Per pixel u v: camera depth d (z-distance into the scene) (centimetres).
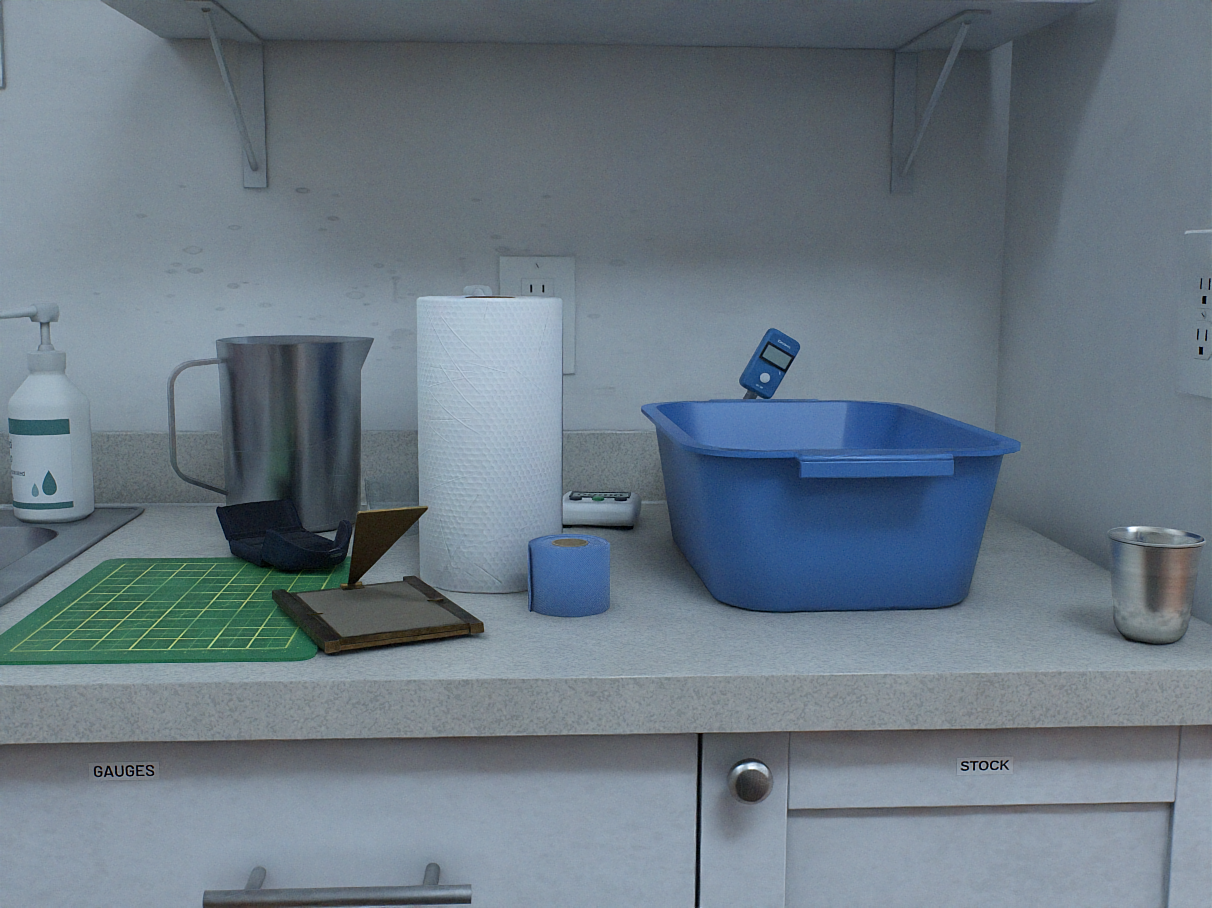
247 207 139.2
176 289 139.9
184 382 141.3
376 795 86.8
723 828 88.5
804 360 144.9
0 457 139.6
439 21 125.5
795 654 89.1
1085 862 91.1
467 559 104.4
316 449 125.8
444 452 104.1
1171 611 90.5
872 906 90.6
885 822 89.9
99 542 122.9
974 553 100.7
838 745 88.2
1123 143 115.4
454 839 87.5
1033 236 135.9
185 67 136.9
